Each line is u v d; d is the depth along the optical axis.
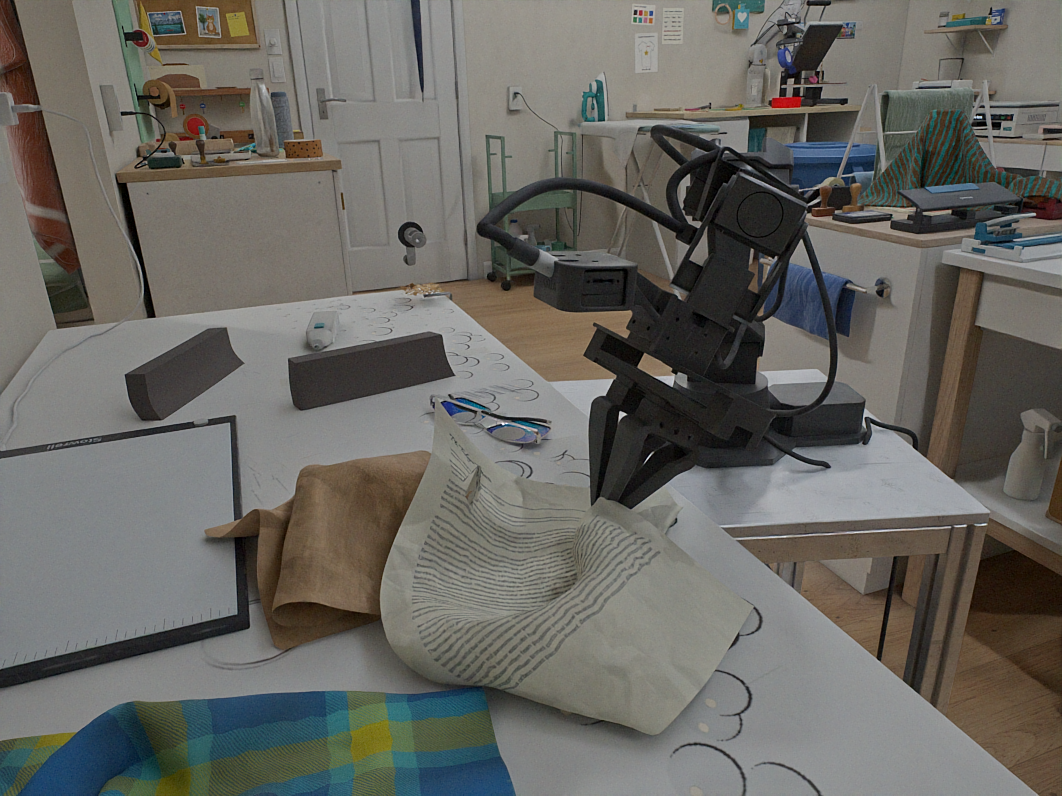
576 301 0.406
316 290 2.350
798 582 1.411
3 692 0.402
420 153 4.245
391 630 0.402
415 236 1.096
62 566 0.497
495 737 0.360
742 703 0.379
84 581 0.481
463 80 4.175
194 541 0.521
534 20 4.213
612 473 0.470
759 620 0.437
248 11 3.717
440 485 0.470
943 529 0.862
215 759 0.332
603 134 3.949
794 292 1.593
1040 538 1.309
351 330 1.011
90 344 0.989
